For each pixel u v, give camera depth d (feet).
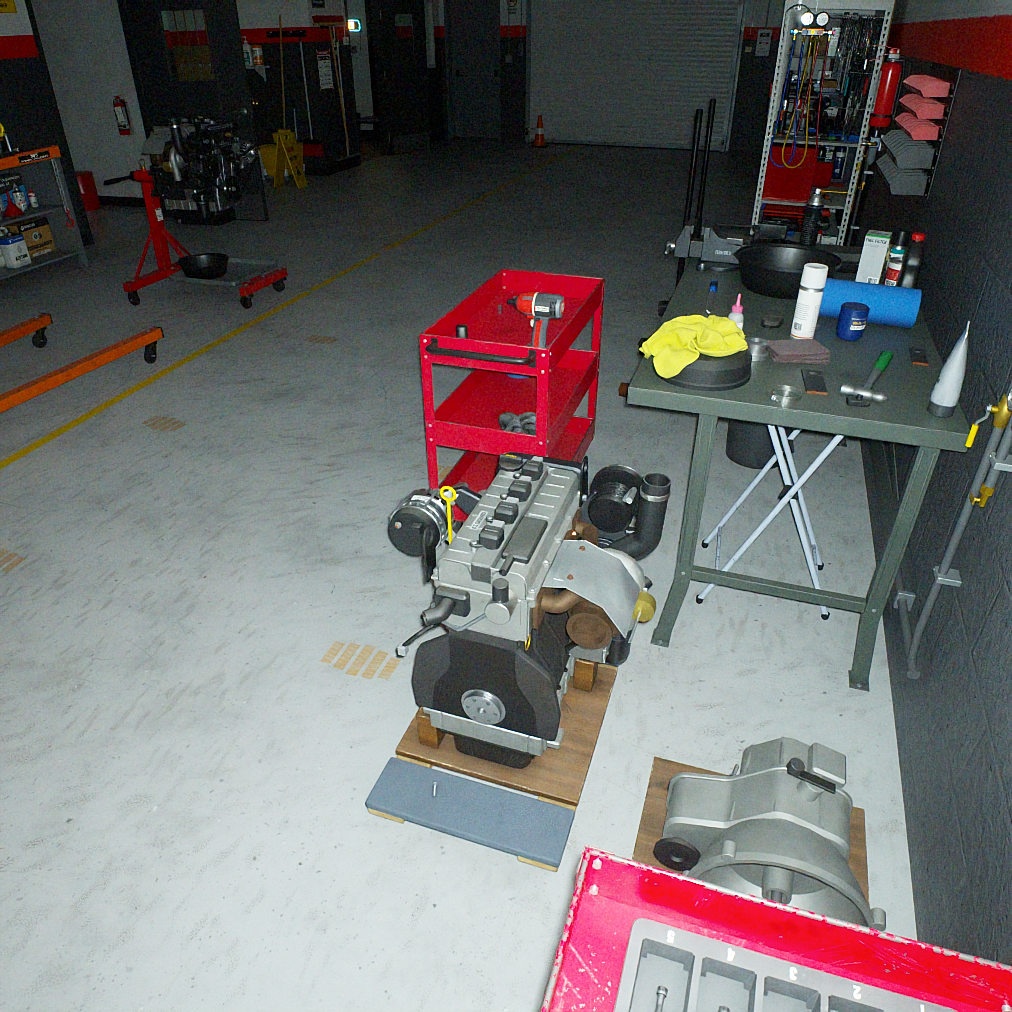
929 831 5.228
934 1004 2.285
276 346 14.525
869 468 10.031
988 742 4.528
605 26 35.765
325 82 29.837
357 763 6.329
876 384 6.070
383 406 12.212
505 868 5.524
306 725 6.674
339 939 5.077
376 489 10.051
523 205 25.664
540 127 37.702
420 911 5.248
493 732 5.474
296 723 6.693
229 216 16.272
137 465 10.636
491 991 4.792
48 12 23.564
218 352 14.293
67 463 10.700
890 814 5.856
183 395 12.643
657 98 36.614
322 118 30.129
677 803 5.179
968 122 7.646
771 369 6.328
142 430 11.559
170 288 17.875
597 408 12.110
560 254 20.156
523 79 38.459
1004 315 5.631
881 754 6.352
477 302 8.769
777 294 7.909
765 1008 2.366
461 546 4.853
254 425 11.670
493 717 5.312
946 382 5.409
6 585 8.342
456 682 5.316
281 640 7.601
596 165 33.065
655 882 2.561
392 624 7.802
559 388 9.263
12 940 5.020
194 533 9.203
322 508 9.666
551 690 5.035
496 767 5.778
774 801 4.786
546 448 7.652
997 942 3.857
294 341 14.744
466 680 5.269
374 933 5.114
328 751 6.434
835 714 6.736
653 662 7.319
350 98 31.789
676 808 5.146
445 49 38.872
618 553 5.311
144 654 7.425
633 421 11.715
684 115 36.627
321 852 5.633
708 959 2.436
